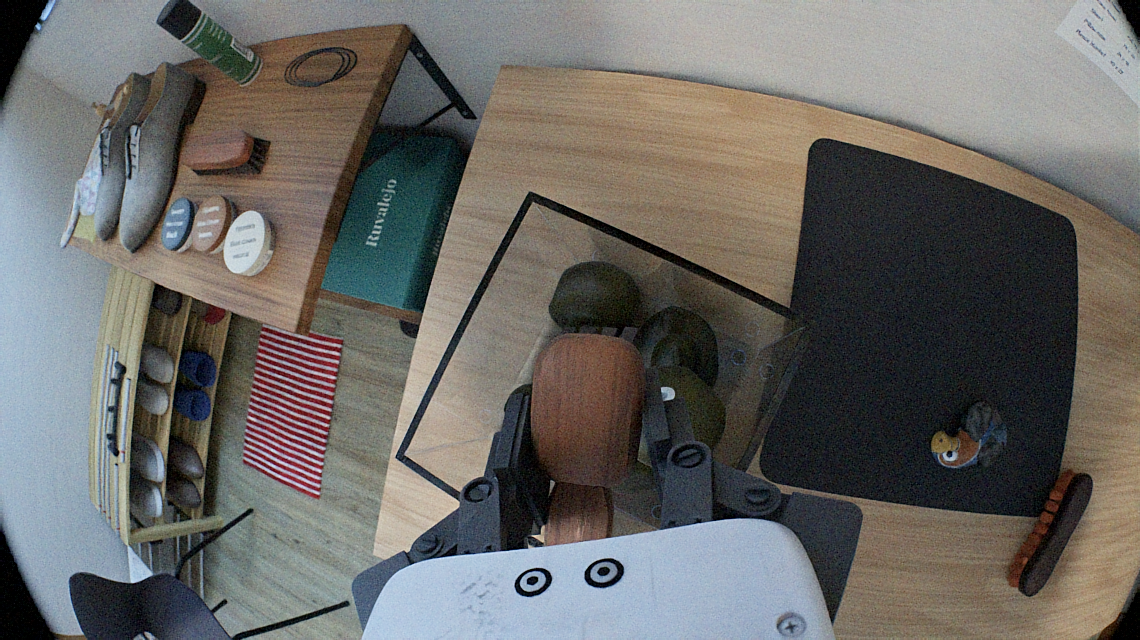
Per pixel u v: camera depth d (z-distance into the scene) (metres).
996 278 0.409
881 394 0.420
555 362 0.145
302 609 1.271
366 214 0.828
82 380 1.018
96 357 1.051
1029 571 0.319
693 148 0.496
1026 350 0.391
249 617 1.304
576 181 0.513
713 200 0.483
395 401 1.310
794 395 0.437
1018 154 0.427
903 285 0.431
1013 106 0.359
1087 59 0.225
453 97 0.708
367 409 1.323
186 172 0.574
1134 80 0.176
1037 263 0.399
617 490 0.372
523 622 0.084
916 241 0.434
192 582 1.375
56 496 0.846
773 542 0.089
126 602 0.768
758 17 0.405
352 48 0.537
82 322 1.007
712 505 0.114
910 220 0.438
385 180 0.831
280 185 0.521
